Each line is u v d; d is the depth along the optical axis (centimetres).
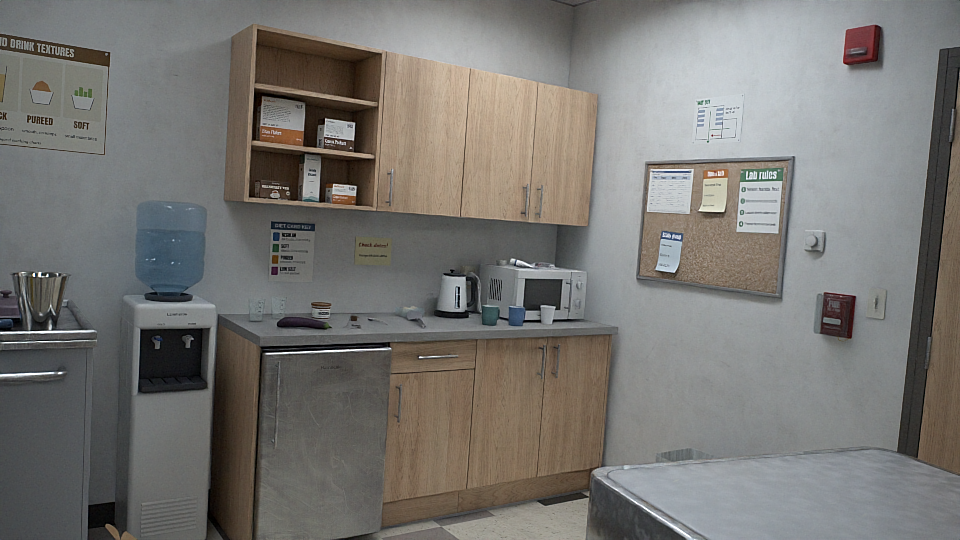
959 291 258.8
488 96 368.7
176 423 297.2
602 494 120.3
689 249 358.3
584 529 352.1
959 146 259.7
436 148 355.3
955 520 113.2
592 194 417.5
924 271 268.5
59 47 293.5
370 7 364.4
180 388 295.5
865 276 287.8
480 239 412.7
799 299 310.9
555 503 383.0
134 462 289.8
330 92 353.9
